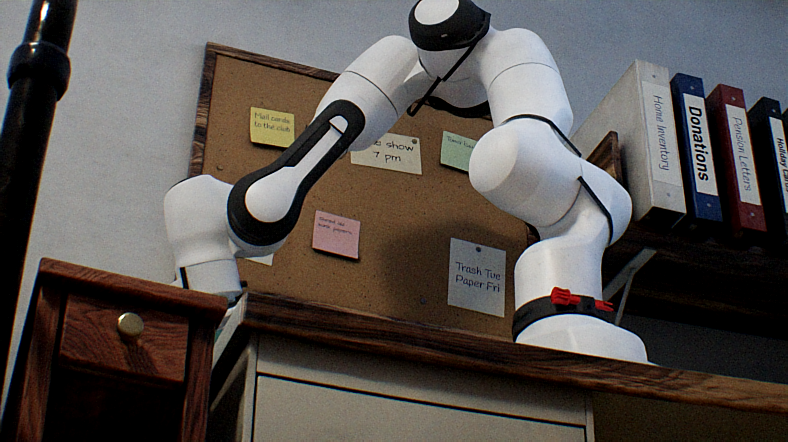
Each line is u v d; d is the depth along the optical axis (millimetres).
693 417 1483
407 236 2194
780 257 2155
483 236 2254
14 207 770
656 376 1430
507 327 2157
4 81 2086
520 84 1861
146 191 2069
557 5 2700
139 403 1245
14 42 2140
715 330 2335
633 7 2787
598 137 2304
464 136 2374
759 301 2259
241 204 1799
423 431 1307
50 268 1218
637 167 2137
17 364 1370
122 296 1245
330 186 2197
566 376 1387
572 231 1722
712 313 2287
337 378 1309
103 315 1226
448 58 1962
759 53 2857
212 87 2227
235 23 2350
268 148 2196
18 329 1837
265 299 1308
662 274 2178
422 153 2314
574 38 2659
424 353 1340
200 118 2173
